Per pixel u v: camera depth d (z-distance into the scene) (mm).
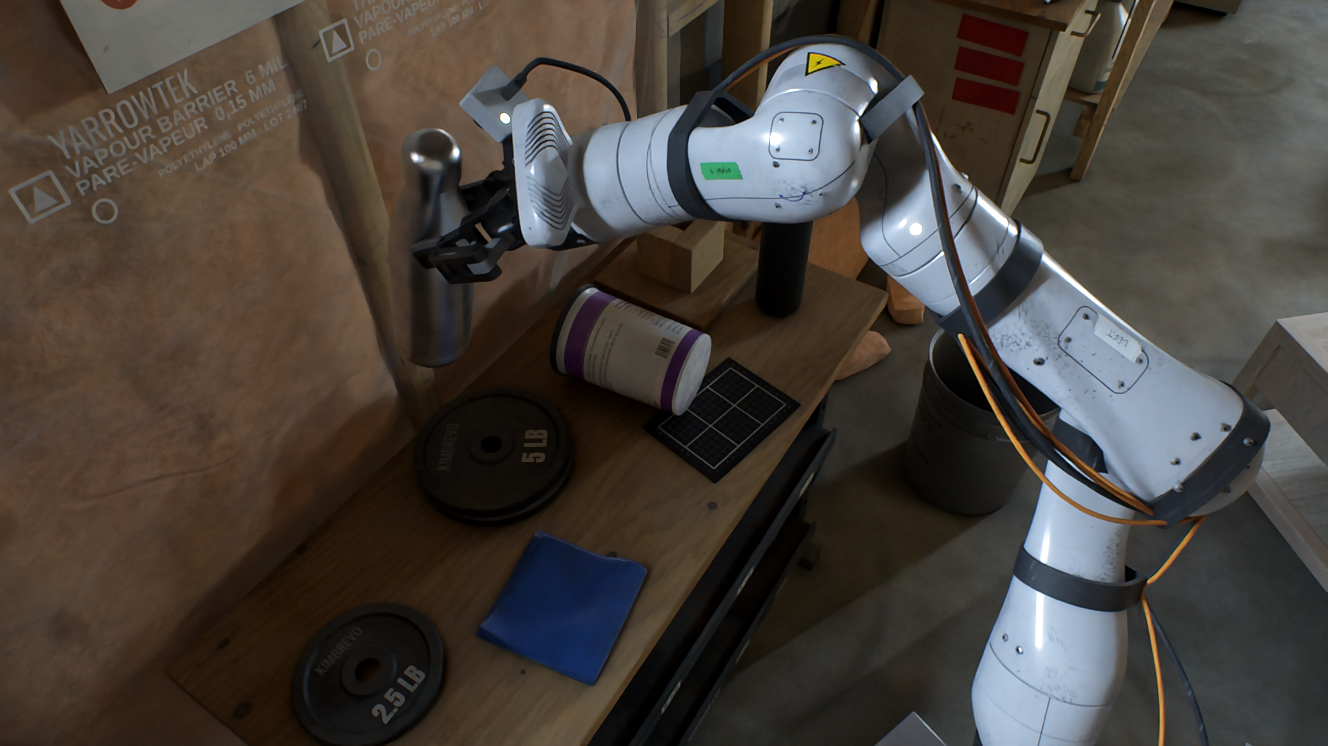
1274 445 1918
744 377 1223
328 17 832
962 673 1722
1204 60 3428
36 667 852
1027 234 499
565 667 924
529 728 891
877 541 1934
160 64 689
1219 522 1955
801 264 1236
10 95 636
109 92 664
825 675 1723
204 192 792
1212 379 540
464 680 928
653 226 562
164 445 873
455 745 881
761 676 1724
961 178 490
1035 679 606
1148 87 3289
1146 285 2512
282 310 925
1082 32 2337
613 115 1353
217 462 928
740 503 1079
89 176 705
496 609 978
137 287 785
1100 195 2818
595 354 1129
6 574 770
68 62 664
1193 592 1836
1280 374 1762
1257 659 1732
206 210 800
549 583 1000
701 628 1294
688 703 1517
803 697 1694
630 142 531
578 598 987
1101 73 2757
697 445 1140
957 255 466
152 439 858
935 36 2119
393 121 966
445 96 1019
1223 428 517
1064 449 486
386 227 1008
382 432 1141
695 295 1321
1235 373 2268
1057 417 613
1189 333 2373
